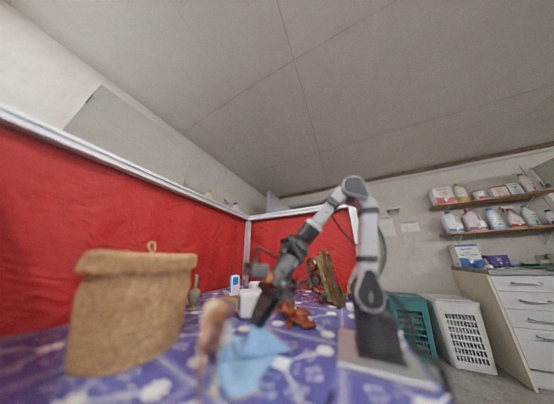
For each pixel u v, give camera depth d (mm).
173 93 1015
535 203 1283
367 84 953
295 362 262
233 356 244
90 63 808
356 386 204
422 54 774
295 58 830
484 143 1409
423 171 1868
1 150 300
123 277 253
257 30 712
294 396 191
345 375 226
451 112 1107
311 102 1098
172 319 299
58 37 688
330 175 2146
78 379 196
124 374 215
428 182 1816
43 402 158
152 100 1056
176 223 704
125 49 760
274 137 1459
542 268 916
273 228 1158
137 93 1000
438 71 847
